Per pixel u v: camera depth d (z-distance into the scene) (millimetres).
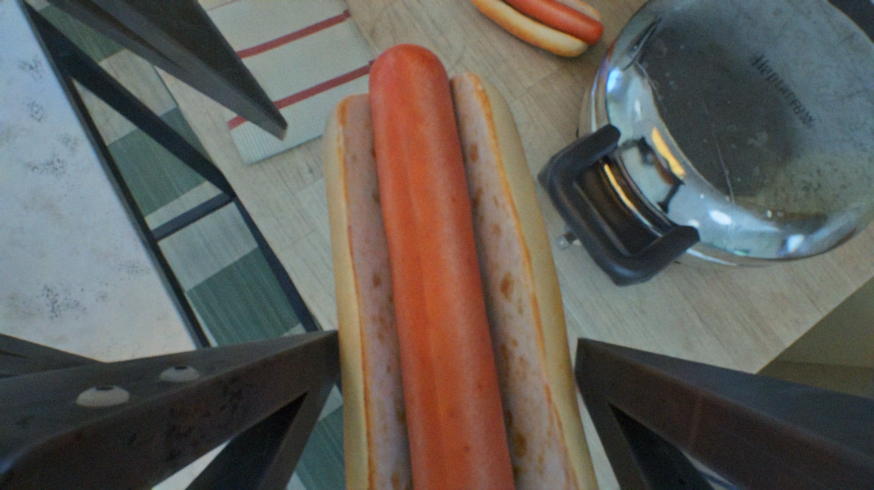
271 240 377
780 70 310
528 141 406
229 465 79
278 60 401
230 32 400
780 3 324
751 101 305
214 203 1167
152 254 472
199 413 59
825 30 321
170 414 53
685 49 313
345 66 404
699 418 63
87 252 459
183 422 56
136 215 493
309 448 1197
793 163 300
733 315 388
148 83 1355
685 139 301
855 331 767
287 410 89
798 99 306
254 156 384
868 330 744
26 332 442
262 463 79
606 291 385
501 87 414
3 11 500
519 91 414
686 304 387
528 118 410
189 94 396
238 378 67
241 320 1246
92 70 624
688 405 65
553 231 392
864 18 344
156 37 79
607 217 339
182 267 1263
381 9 422
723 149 300
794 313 391
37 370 75
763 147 301
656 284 389
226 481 76
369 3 422
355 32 412
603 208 340
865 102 313
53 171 472
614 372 88
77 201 467
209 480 76
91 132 502
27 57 492
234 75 85
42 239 459
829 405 55
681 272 392
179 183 1305
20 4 510
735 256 312
